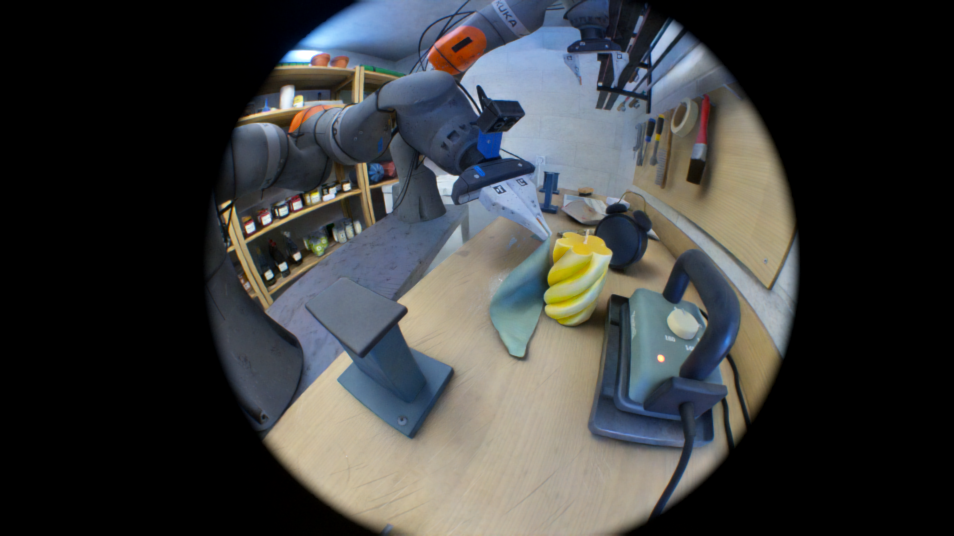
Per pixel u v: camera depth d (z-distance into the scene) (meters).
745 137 0.136
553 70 1.104
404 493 0.076
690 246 0.347
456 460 0.109
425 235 0.693
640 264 0.383
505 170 0.257
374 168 1.389
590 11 0.188
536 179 1.617
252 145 0.128
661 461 0.085
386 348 0.108
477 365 0.193
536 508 0.075
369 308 0.112
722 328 0.075
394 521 0.052
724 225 0.232
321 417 0.110
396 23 0.699
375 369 0.115
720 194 0.241
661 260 0.404
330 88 0.906
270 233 0.896
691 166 0.299
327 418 0.111
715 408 0.106
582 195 0.994
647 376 0.111
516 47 1.068
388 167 1.549
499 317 0.243
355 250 0.587
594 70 0.997
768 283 0.116
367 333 0.095
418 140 0.265
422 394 0.149
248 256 0.564
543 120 1.352
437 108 0.231
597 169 1.397
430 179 0.792
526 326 0.236
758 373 0.091
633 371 0.128
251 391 0.101
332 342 0.280
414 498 0.075
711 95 0.191
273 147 0.175
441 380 0.163
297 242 1.151
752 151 0.129
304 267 0.976
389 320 0.106
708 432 0.077
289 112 0.563
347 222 1.416
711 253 0.283
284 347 0.197
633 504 0.060
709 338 0.083
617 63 0.280
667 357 0.116
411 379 0.136
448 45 0.308
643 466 0.088
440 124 0.237
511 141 1.524
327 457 0.079
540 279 0.307
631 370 0.133
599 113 1.172
